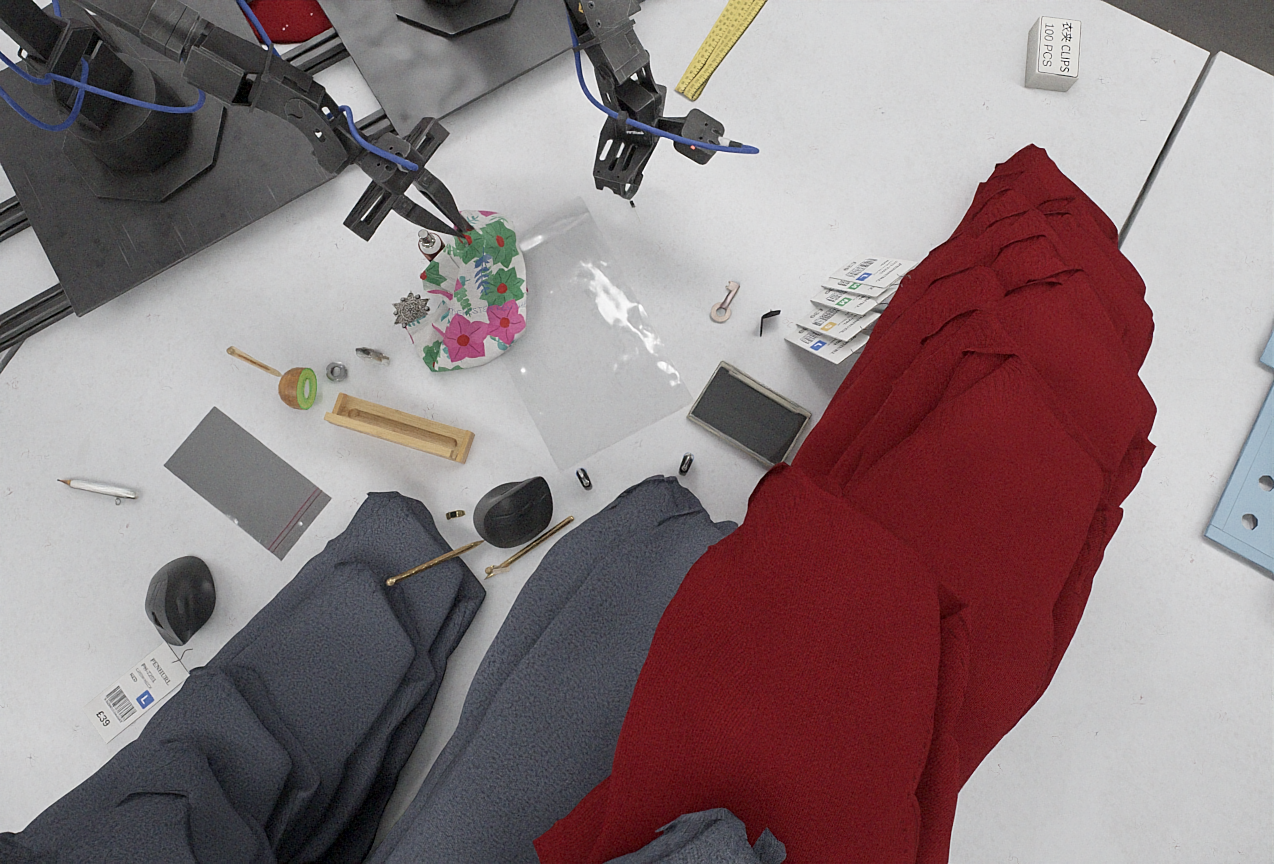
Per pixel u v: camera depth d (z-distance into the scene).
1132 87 1.093
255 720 0.853
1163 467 1.001
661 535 0.762
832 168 1.074
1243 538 0.974
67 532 0.993
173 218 1.027
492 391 1.022
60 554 0.989
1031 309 0.735
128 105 0.965
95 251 1.020
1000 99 1.090
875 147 1.079
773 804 0.535
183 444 1.012
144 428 1.016
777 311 1.005
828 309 1.015
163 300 1.046
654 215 1.063
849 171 1.073
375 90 1.057
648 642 0.696
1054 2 1.116
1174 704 0.952
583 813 0.612
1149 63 1.099
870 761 0.541
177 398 1.023
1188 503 0.993
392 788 0.917
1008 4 1.116
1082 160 1.074
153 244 1.021
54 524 0.995
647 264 1.051
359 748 0.890
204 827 0.806
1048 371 0.727
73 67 0.890
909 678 0.550
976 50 1.104
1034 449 0.660
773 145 1.080
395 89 1.057
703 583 0.582
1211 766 0.939
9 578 0.984
